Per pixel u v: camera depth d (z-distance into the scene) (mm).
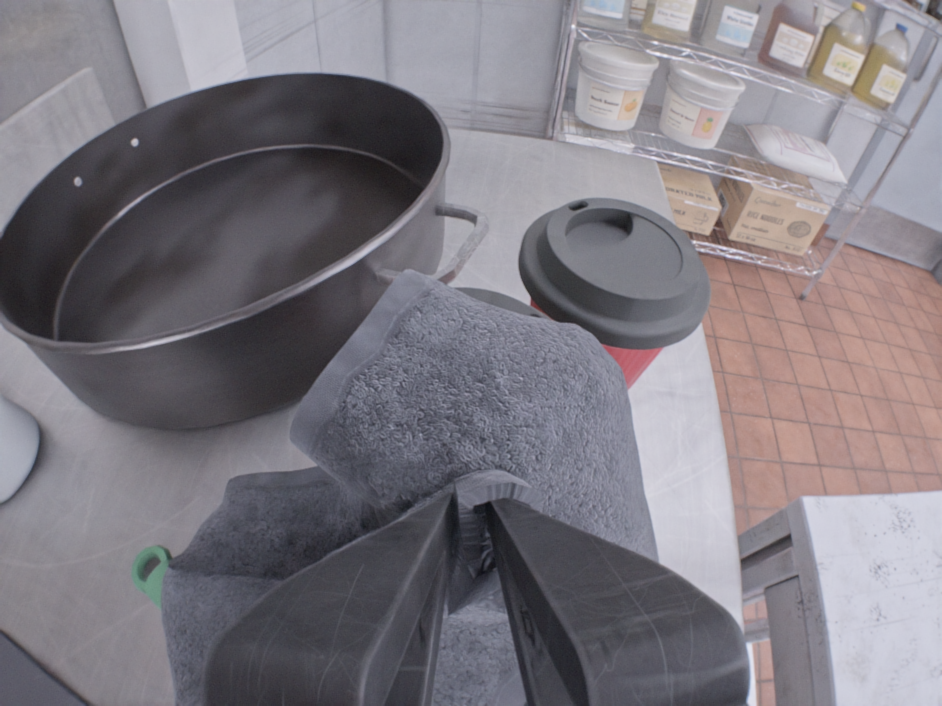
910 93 1328
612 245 198
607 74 1246
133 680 157
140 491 217
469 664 132
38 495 205
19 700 132
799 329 1585
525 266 199
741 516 1125
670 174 1640
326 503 220
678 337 185
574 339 149
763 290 1710
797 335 1564
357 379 134
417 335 140
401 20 1508
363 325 139
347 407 131
